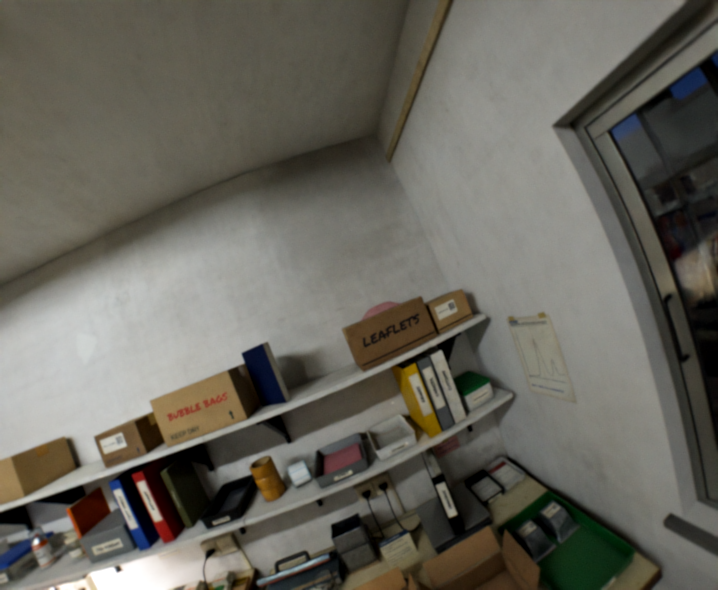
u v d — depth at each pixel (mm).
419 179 1086
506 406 1043
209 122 800
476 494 952
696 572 357
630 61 298
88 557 637
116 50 460
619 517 556
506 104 532
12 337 900
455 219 957
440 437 850
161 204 1070
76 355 945
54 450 791
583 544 569
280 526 974
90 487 870
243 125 888
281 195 1178
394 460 820
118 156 727
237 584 822
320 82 842
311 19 603
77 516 696
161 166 871
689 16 225
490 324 982
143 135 710
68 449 848
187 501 790
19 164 551
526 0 371
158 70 554
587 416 612
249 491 871
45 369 910
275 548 954
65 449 836
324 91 892
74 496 807
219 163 1022
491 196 725
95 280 1003
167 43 505
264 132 975
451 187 897
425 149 945
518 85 480
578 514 646
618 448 528
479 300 1003
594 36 309
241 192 1155
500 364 998
